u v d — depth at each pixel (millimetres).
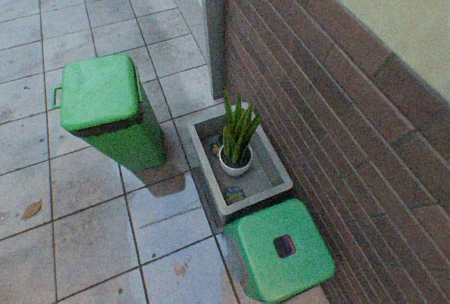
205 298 953
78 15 1839
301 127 663
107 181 1193
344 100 460
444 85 286
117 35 1723
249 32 767
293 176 848
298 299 948
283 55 616
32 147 1290
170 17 1819
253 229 635
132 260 1021
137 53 1631
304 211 655
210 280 983
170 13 1842
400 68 331
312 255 604
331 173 599
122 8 1877
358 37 378
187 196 1153
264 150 894
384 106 377
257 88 877
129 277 990
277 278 580
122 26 1771
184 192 1163
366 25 357
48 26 1778
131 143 923
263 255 605
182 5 1888
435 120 311
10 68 1575
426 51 292
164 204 1136
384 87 365
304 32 501
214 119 949
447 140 306
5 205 1141
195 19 1802
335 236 700
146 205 1134
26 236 1074
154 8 1873
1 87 1496
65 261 1022
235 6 799
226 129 685
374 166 447
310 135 632
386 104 373
